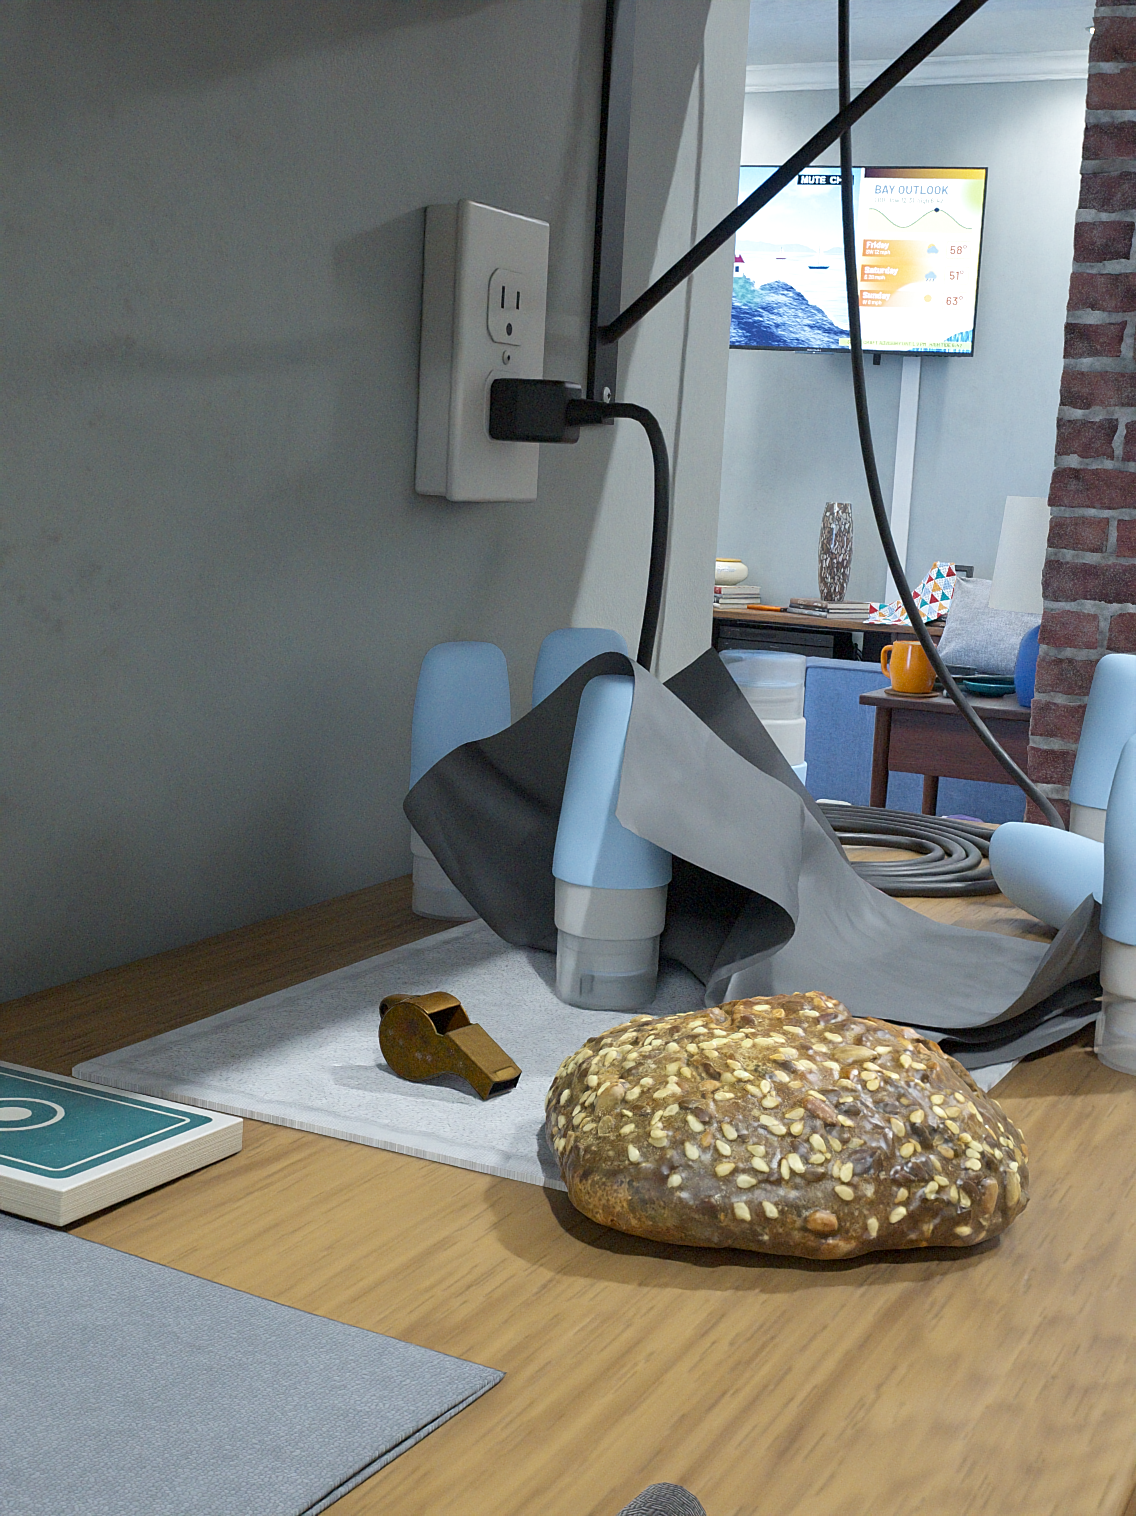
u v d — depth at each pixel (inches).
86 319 22.88
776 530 285.31
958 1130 16.46
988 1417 13.73
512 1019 22.65
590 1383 13.93
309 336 27.01
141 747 24.69
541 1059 21.18
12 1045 21.01
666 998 23.89
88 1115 17.87
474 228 29.12
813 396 280.54
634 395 36.83
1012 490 269.29
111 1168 16.49
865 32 252.44
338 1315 14.82
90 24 22.39
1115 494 114.10
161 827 25.25
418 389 29.77
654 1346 14.57
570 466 34.73
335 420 27.83
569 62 33.00
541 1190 17.59
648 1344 14.60
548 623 34.64
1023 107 262.91
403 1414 13.05
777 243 271.21
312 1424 12.83
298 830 28.15
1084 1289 16.02
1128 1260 16.67
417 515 30.16
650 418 29.36
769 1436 13.29
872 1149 16.09
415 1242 16.28
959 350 266.55
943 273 265.79
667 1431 13.29
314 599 27.85
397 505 29.60
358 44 27.29
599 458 35.77
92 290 22.92
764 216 271.20
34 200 21.89
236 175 25.14
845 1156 16.03
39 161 21.89
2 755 22.42
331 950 25.73
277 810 27.60
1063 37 249.58
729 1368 14.28
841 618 266.95
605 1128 16.36
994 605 136.03
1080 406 114.49
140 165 23.44
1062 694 116.91
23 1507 11.67
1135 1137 19.88
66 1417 12.81
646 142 36.07
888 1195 16.00
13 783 22.64
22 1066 19.25
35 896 23.20
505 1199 17.33
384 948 25.98
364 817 29.75
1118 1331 15.25
